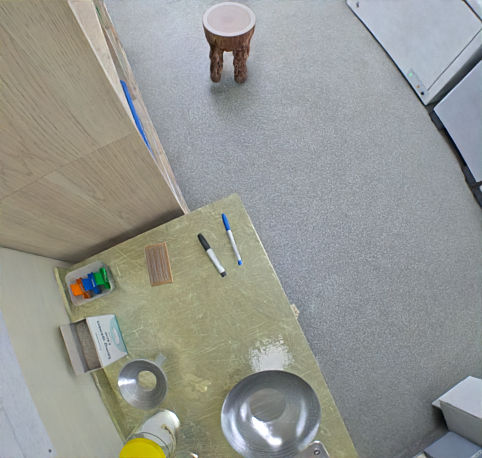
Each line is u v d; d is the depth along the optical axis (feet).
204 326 2.586
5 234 1.726
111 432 2.132
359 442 4.990
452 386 5.186
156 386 2.394
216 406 2.449
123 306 2.606
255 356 2.539
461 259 5.713
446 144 6.241
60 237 2.200
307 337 5.399
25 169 1.287
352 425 5.063
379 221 5.845
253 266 2.693
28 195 1.491
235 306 2.623
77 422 1.800
